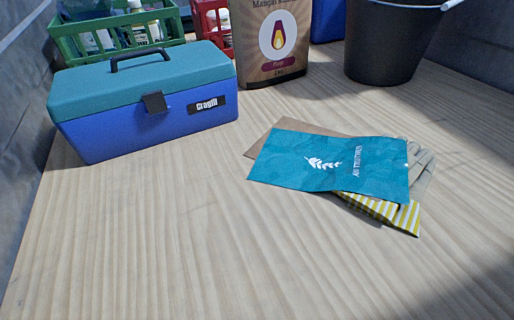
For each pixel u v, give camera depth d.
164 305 0.397
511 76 0.754
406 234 0.457
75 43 0.933
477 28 0.792
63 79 0.622
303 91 0.851
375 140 0.606
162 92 0.594
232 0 0.720
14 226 0.504
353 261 0.428
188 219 0.510
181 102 0.642
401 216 0.475
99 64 0.678
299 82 0.898
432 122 0.686
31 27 0.819
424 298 0.381
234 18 0.748
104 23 0.843
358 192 0.495
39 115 0.722
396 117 0.713
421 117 0.705
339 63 0.990
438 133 0.652
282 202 0.526
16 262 0.466
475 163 0.569
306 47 0.867
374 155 0.566
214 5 0.940
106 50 0.958
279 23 0.769
